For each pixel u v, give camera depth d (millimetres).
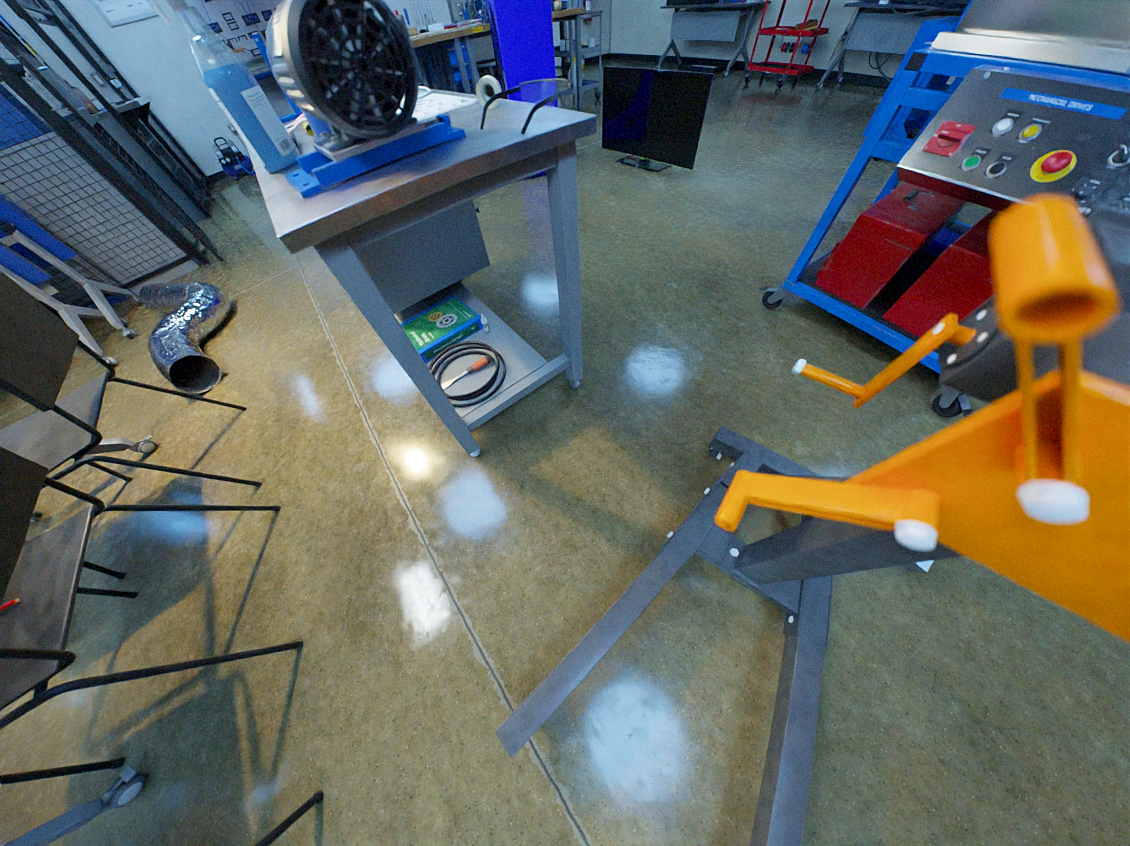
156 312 2062
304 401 1392
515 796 649
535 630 831
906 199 989
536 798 644
